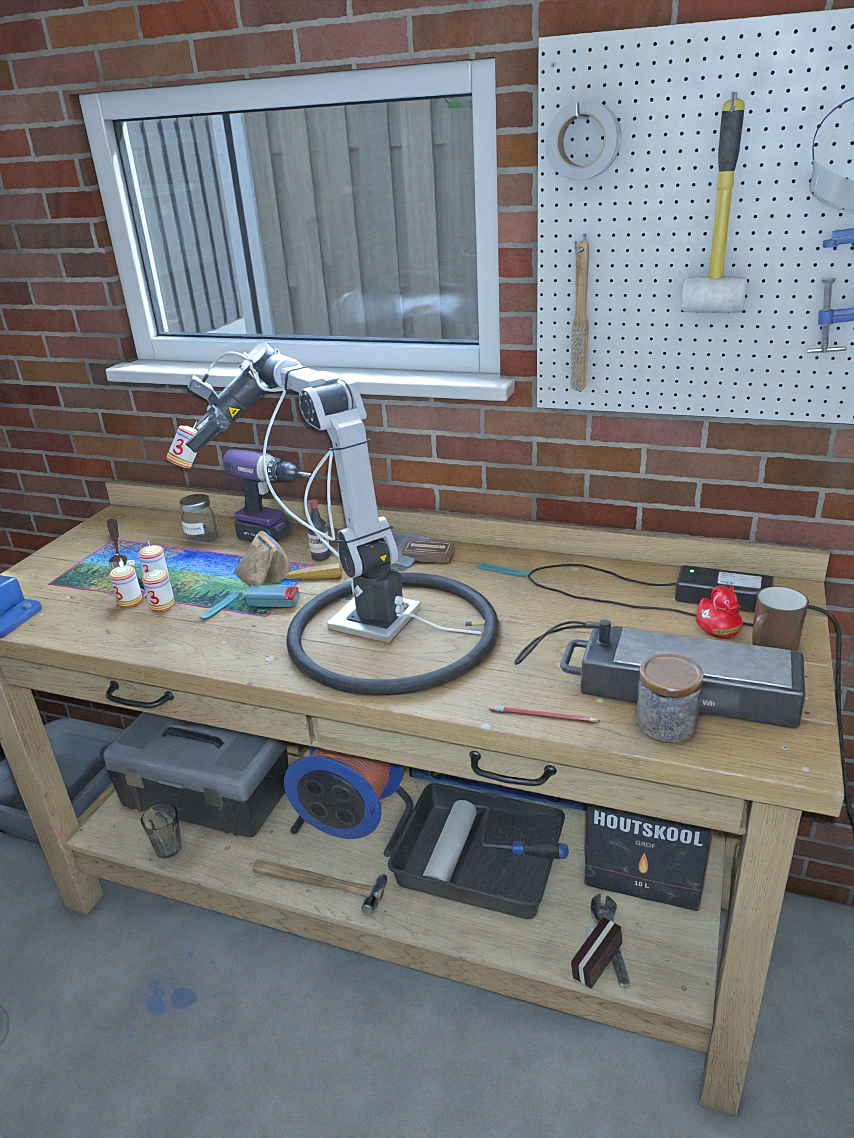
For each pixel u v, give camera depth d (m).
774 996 1.820
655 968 1.632
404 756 1.467
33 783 1.909
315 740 1.551
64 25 1.644
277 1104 1.684
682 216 1.412
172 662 1.521
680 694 1.195
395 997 1.872
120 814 2.088
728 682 1.262
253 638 1.575
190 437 1.642
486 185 1.540
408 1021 1.821
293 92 1.580
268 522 1.887
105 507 2.227
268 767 2.007
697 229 1.414
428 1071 1.724
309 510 1.973
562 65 1.368
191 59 1.591
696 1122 1.607
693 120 1.342
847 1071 1.673
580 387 1.591
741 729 1.269
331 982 1.914
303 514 1.984
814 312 1.413
